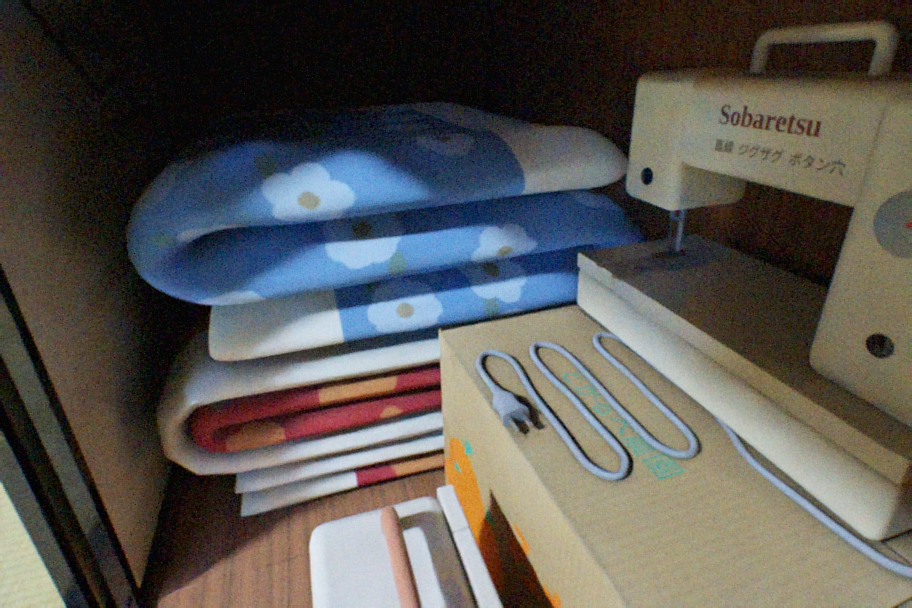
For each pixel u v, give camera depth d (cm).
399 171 62.3
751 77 42.2
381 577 39.8
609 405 47.8
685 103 47.8
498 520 51.8
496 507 51.7
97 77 77.3
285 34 121.8
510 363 54.5
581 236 71.2
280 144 69.7
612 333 60.2
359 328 67.1
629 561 33.2
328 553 41.9
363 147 65.4
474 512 60.2
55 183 58.4
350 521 44.7
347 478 77.7
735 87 42.7
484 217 70.8
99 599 61.1
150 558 68.6
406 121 92.6
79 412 55.6
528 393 49.6
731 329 45.0
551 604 42.1
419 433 77.0
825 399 35.9
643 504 37.4
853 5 50.4
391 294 70.6
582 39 94.9
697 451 42.2
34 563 71.2
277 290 61.3
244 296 60.5
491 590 38.7
